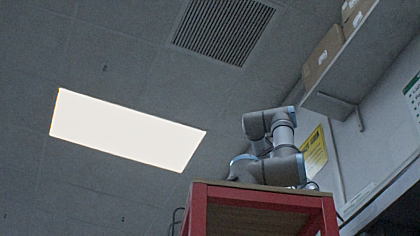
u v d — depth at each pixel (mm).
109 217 4455
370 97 2314
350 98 2374
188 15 2763
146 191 4110
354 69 2231
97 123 3465
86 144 3645
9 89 3224
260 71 3083
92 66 3068
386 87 2199
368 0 2066
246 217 1170
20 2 2677
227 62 3032
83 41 2914
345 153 2400
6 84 3188
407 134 1951
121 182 4020
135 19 2793
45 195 4218
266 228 1209
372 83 2293
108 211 4375
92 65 3062
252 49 2941
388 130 2095
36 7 2709
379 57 2169
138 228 4591
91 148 3674
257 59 3010
